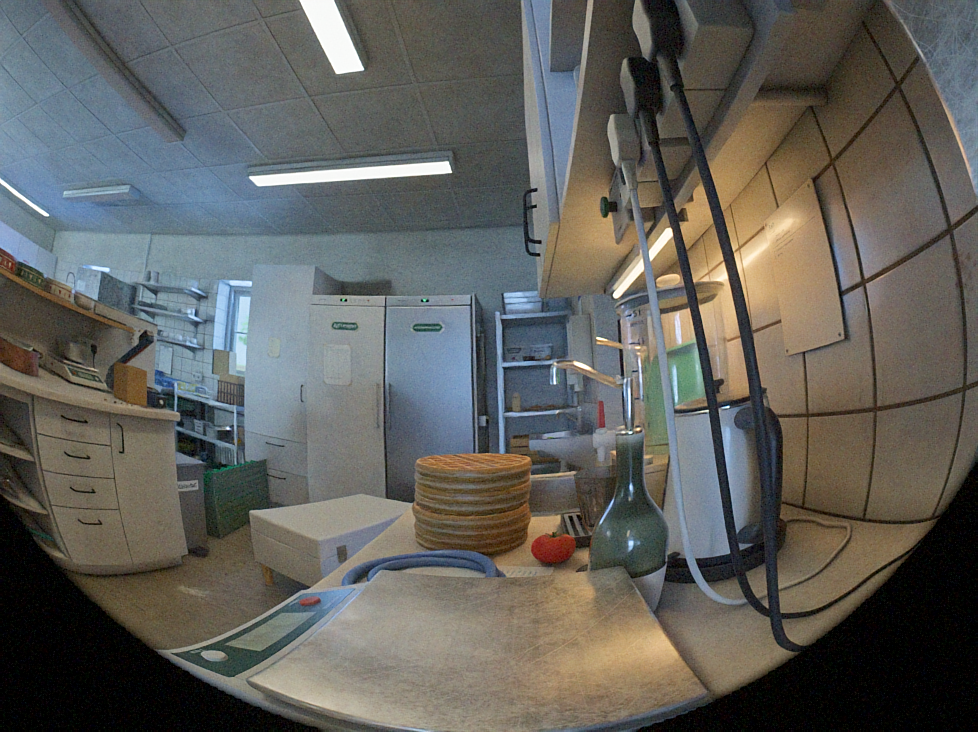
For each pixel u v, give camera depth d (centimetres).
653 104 31.5
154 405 132.6
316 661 8.7
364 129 255.8
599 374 90.8
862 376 29.5
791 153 48.8
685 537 22.5
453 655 11.5
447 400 267.7
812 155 43.7
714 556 25.8
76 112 209.6
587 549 42.5
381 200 342.4
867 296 31.5
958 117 7.6
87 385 110.0
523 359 309.5
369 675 8.4
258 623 14.0
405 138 265.9
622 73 34.3
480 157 288.0
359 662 9.6
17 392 56.7
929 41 8.7
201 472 155.2
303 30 182.5
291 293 317.6
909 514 10.6
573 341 231.2
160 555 85.6
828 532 21.3
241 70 201.4
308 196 334.3
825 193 41.0
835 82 37.0
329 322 299.1
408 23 184.4
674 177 40.9
